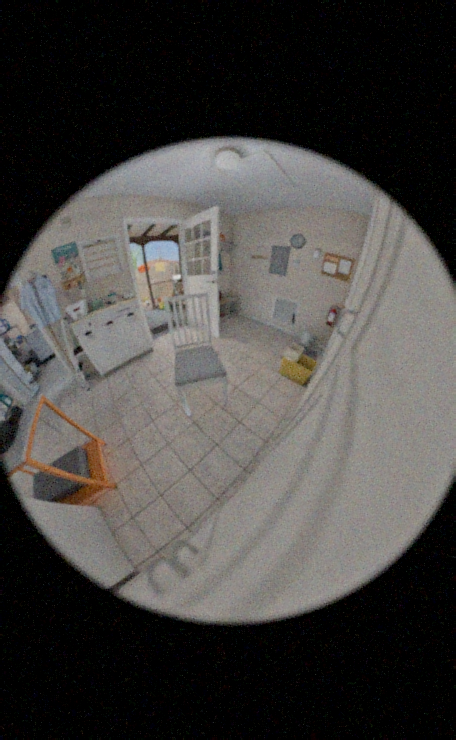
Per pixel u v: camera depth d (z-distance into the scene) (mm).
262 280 2317
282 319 2544
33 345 1367
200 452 979
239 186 750
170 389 1432
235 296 2983
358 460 63
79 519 295
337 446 92
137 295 1592
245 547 79
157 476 804
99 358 1324
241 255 2219
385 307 110
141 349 1784
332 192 471
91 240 653
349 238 932
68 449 749
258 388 1493
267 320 2804
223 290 2840
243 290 2743
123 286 1362
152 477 792
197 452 977
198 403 1320
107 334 1282
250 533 98
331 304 1736
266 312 2706
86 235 579
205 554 128
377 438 56
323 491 67
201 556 119
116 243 902
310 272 1659
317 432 175
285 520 75
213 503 715
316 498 67
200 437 1071
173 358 1845
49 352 1829
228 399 1371
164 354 1917
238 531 143
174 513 634
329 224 967
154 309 3822
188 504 693
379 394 77
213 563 80
